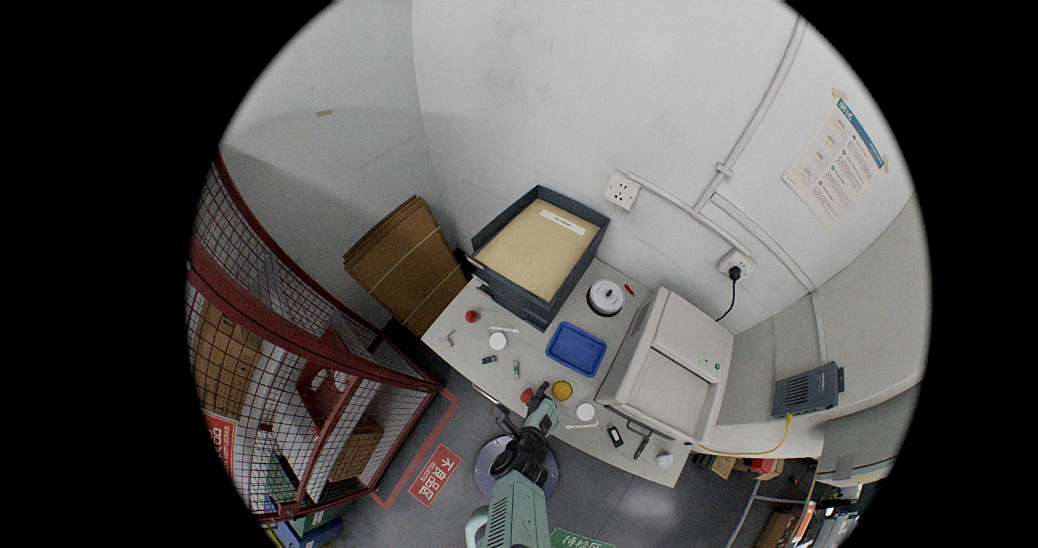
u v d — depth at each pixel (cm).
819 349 28.7
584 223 65.5
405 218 86.5
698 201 45.2
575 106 43.0
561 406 56.8
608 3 16.0
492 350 61.2
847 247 21.8
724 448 70.3
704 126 31.6
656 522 89.4
